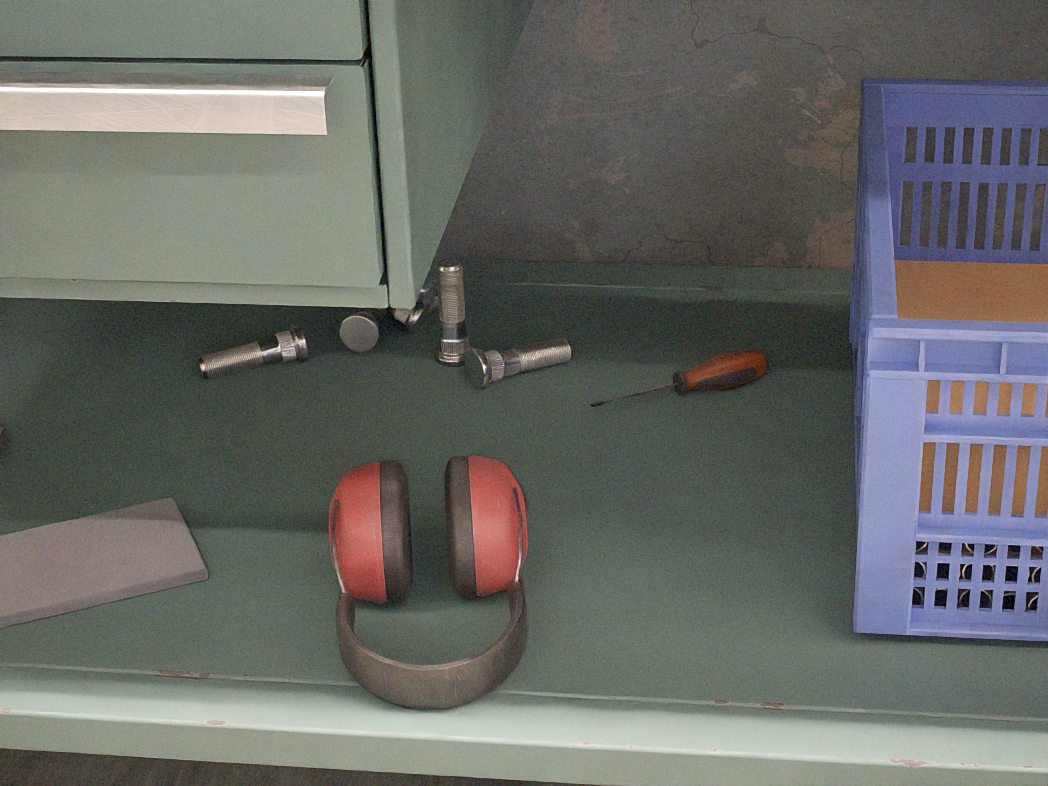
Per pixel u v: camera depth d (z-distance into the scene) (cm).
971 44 163.8
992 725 118.8
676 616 129.4
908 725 119.1
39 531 138.9
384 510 127.6
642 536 137.6
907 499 120.3
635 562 134.9
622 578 133.3
